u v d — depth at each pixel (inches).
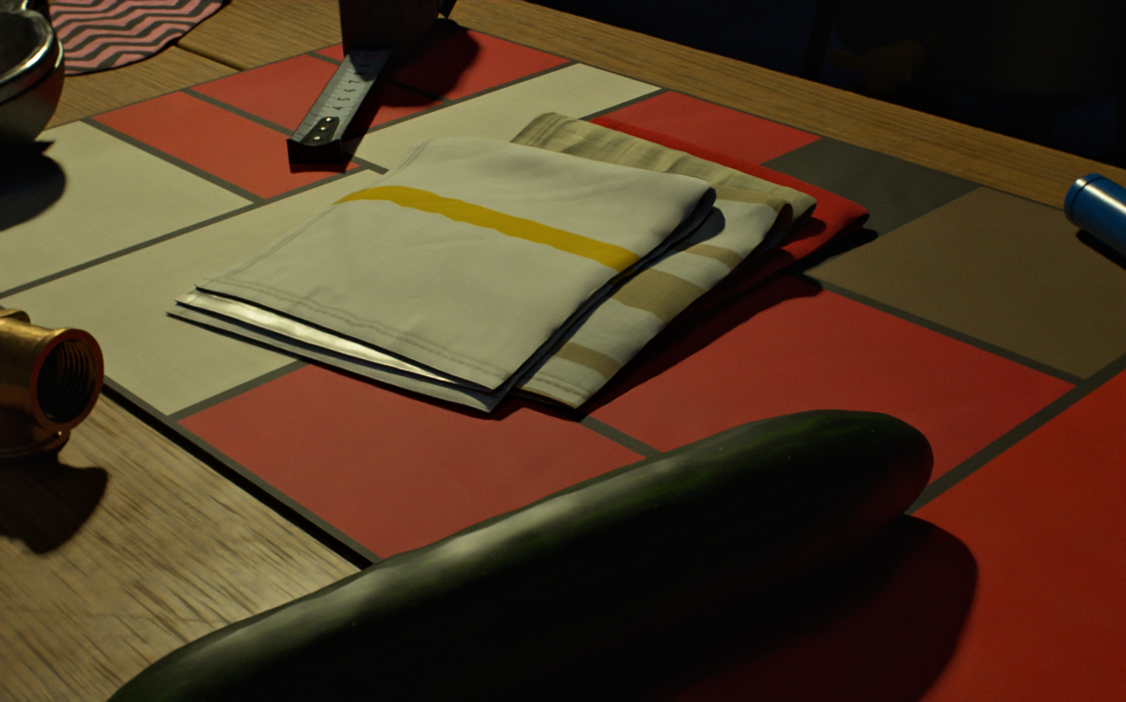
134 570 14.74
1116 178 22.02
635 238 18.80
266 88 25.96
